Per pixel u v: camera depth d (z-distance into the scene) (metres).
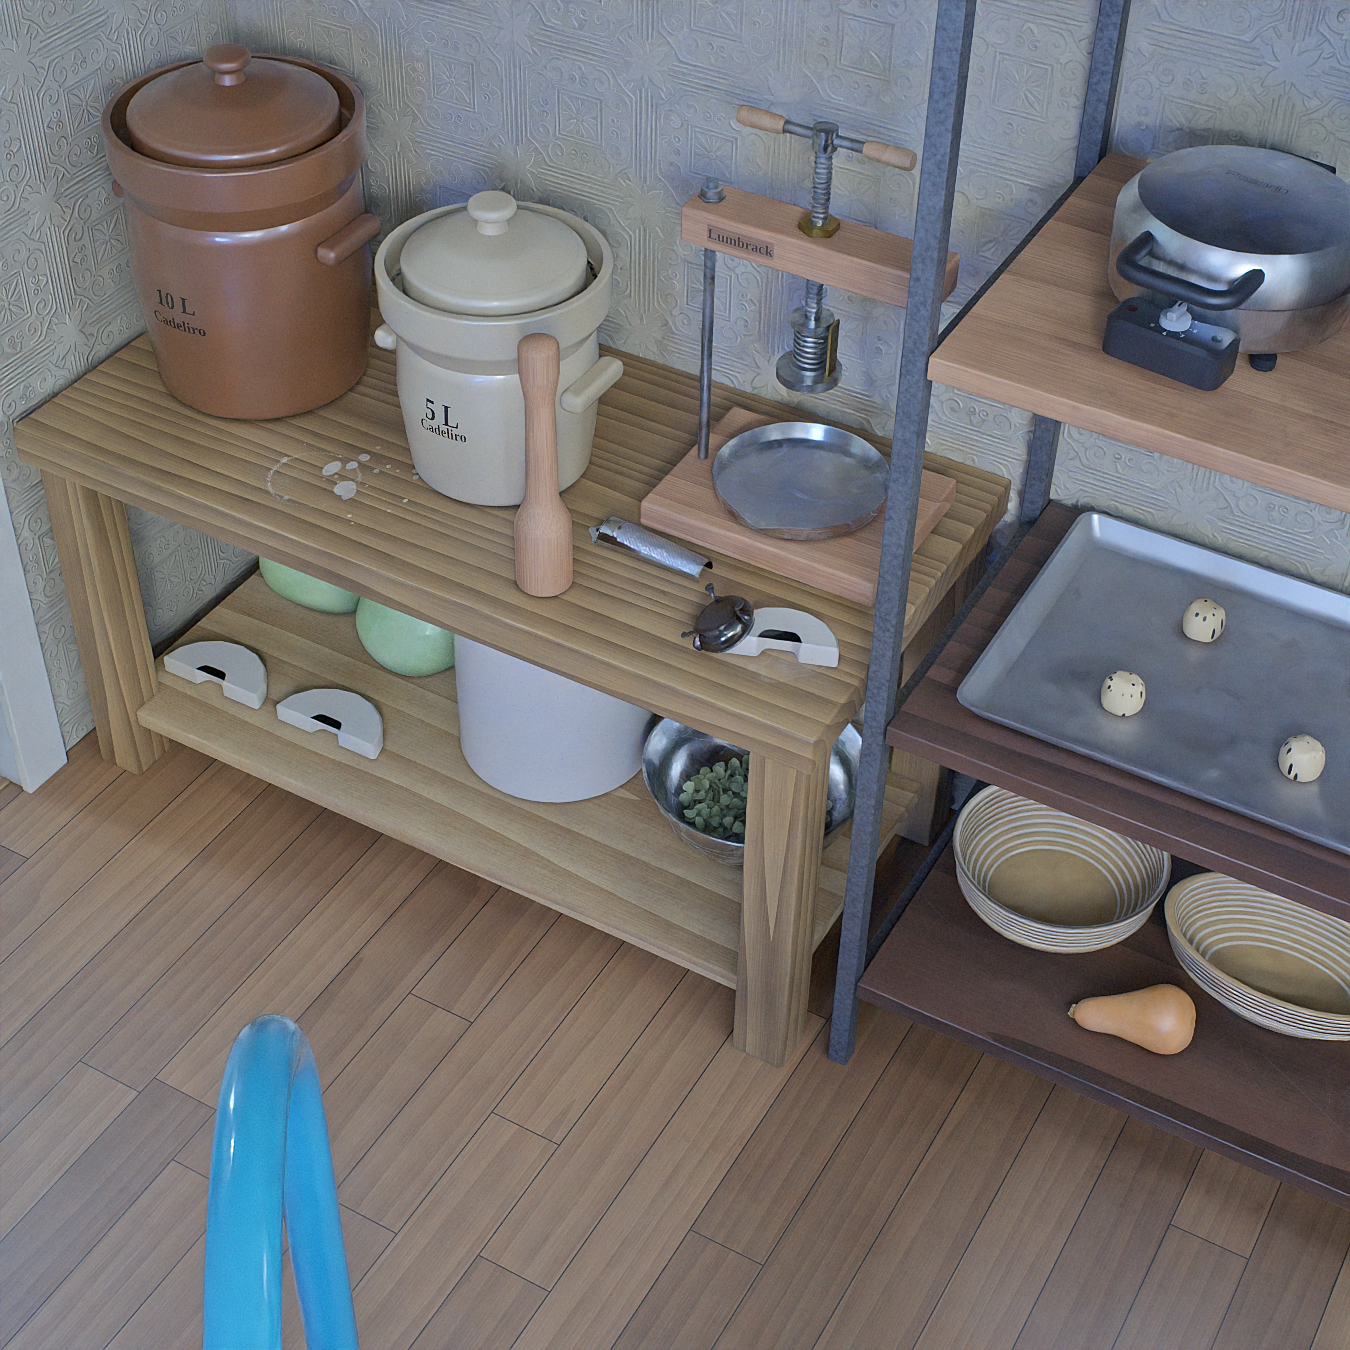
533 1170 2.182
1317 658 2.038
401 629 2.526
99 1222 2.125
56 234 2.296
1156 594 2.106
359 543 2.145
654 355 2.404
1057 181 2.023
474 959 2.392
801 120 2.126
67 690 2.589
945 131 1.569
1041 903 2.273
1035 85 1.976
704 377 2.130
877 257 1.926
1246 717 1.973
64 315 2.352
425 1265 2.096
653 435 2.295
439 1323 2.049
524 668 2.311
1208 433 1.622
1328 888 1.816
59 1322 2.040
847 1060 2.288
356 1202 2.149
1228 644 2.051
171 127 2.113
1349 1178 2.026
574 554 2.138
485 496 2.177
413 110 2.372
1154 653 2.039
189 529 2.699
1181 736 1.952
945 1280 2.095
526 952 2.402
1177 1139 2.227
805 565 2.077
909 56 2.024
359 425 2.298
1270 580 2.100
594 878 2.357
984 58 1.986
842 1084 2.272
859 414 2.306
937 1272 2.102
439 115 2.357
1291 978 2.201
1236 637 2.059
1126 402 1.651
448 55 2.302
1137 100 1.934
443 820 2.419
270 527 2.162
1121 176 1.921
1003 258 2.102
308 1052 0.854
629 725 2.413
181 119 2.115
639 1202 2.156
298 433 2.285
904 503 1.795
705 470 2.181
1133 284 1.688
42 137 2.226
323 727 2.522
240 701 2.554
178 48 2.366
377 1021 2.323
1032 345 1.709
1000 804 2.310
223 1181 0.711
